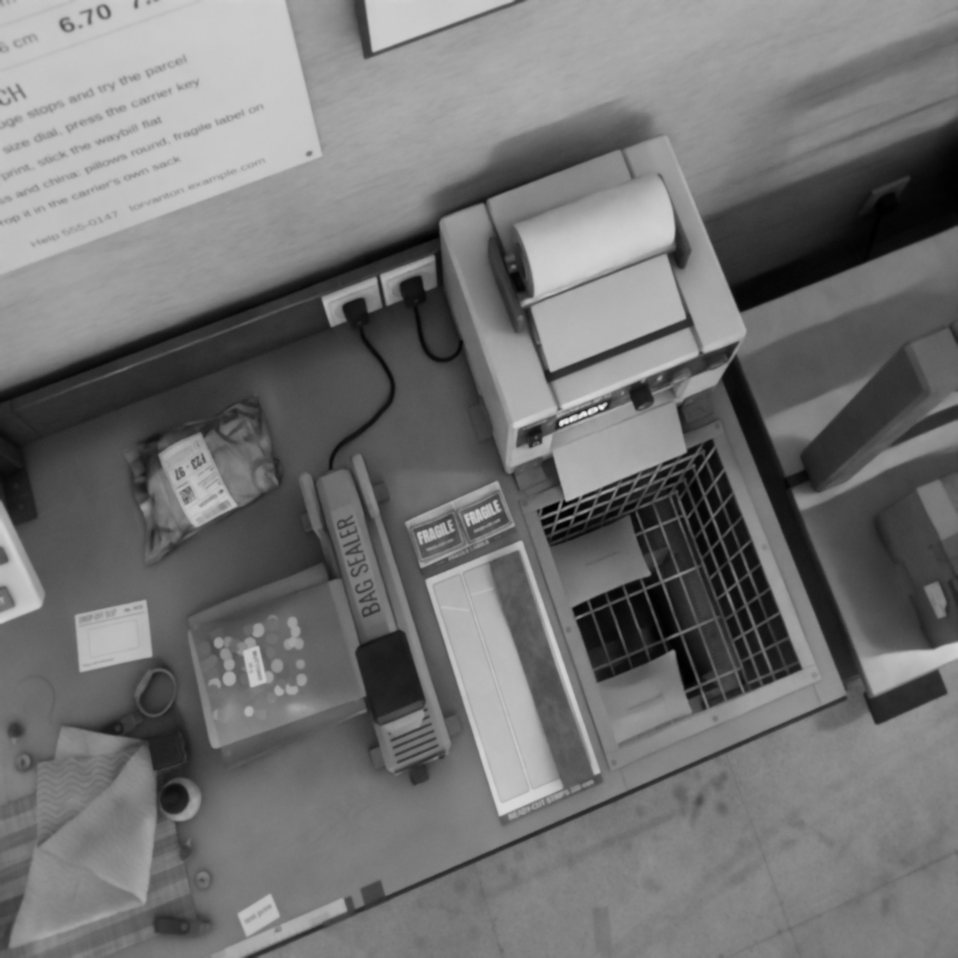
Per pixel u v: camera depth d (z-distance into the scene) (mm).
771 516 1525
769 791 2267
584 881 2224
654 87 1415
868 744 2290
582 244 1278
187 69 1043
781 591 1496
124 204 1194
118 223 1221
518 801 1429
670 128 1532
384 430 1555
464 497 1528
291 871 1410
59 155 1082
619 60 1327
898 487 1618
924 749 2288
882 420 1332
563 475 1517
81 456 1545
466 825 1424
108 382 1475
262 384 1572
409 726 1289
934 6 1511
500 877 2225
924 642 1563
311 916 1396
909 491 1617
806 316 1684
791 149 1752
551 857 2235
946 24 1573
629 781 1438
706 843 2242
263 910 1398
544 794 1431
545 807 1430
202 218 1284
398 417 1560
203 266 1380
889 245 2405
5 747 1447
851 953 2190
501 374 1350
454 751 1447
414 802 1431
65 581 1502
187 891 1401
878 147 1884
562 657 1477
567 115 1394
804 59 1504
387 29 1067
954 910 2210
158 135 1113
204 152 1167
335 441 1551
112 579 1502
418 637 1463
